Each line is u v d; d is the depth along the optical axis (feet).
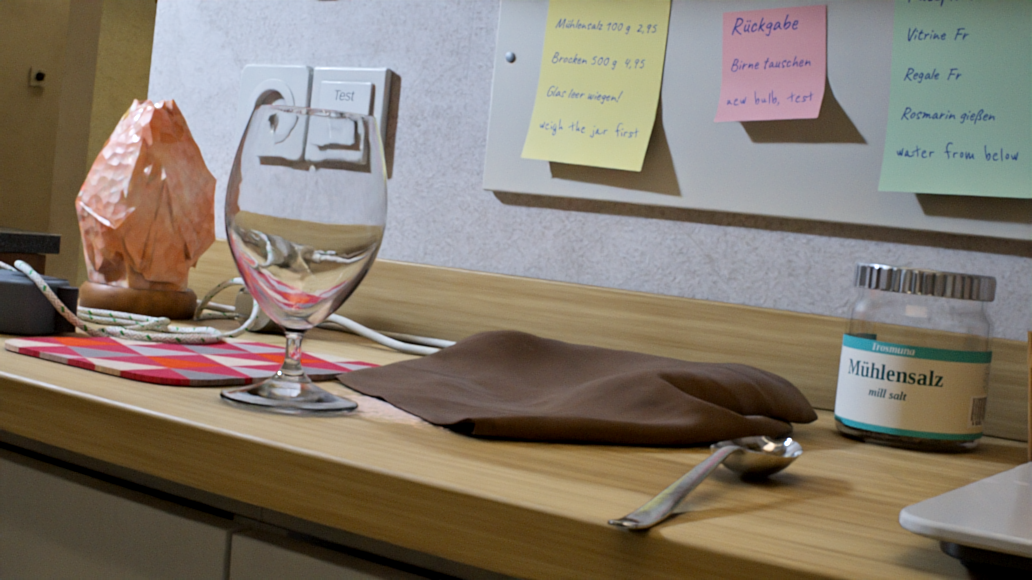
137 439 2.130
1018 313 2.826
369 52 3.814
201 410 2.168
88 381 2.341
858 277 2.591
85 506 2.301
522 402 2.603
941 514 1.554
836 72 3.027
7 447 3.562
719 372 2.505
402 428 2.203
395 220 3.753
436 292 3.597
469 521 1.775
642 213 3.332
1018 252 2.827
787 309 3.120
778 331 3.068
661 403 2.339
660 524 1.666
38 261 7.855
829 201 3.034
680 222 3.275
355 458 1.901
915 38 2.924
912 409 2.487
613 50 3.344
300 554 2.026
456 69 3.647
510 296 3.469
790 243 3.119
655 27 3.281
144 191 3.483
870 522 1.790
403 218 3.737
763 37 3.125
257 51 4.054
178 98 4.241
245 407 2.247
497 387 2.674
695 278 3.251
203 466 2.047
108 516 2.268
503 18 3.528
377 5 3.801
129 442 2.141
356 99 3.790
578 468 2.000
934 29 2.900
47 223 22.202
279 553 2.048
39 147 21.905
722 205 3.180
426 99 3.701
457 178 3.639
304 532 2.111
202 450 2.048
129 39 17.438
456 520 1.786
